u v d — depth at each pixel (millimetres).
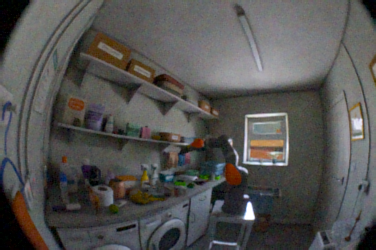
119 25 869
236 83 1979
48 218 161
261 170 1936
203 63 1551
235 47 1180
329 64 889
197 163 2356
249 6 656
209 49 1272
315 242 416
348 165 583
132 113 1317
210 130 2692
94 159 919
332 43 592
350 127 637
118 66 905
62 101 671
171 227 846
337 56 680
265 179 1854
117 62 891
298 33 734
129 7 685
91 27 778
